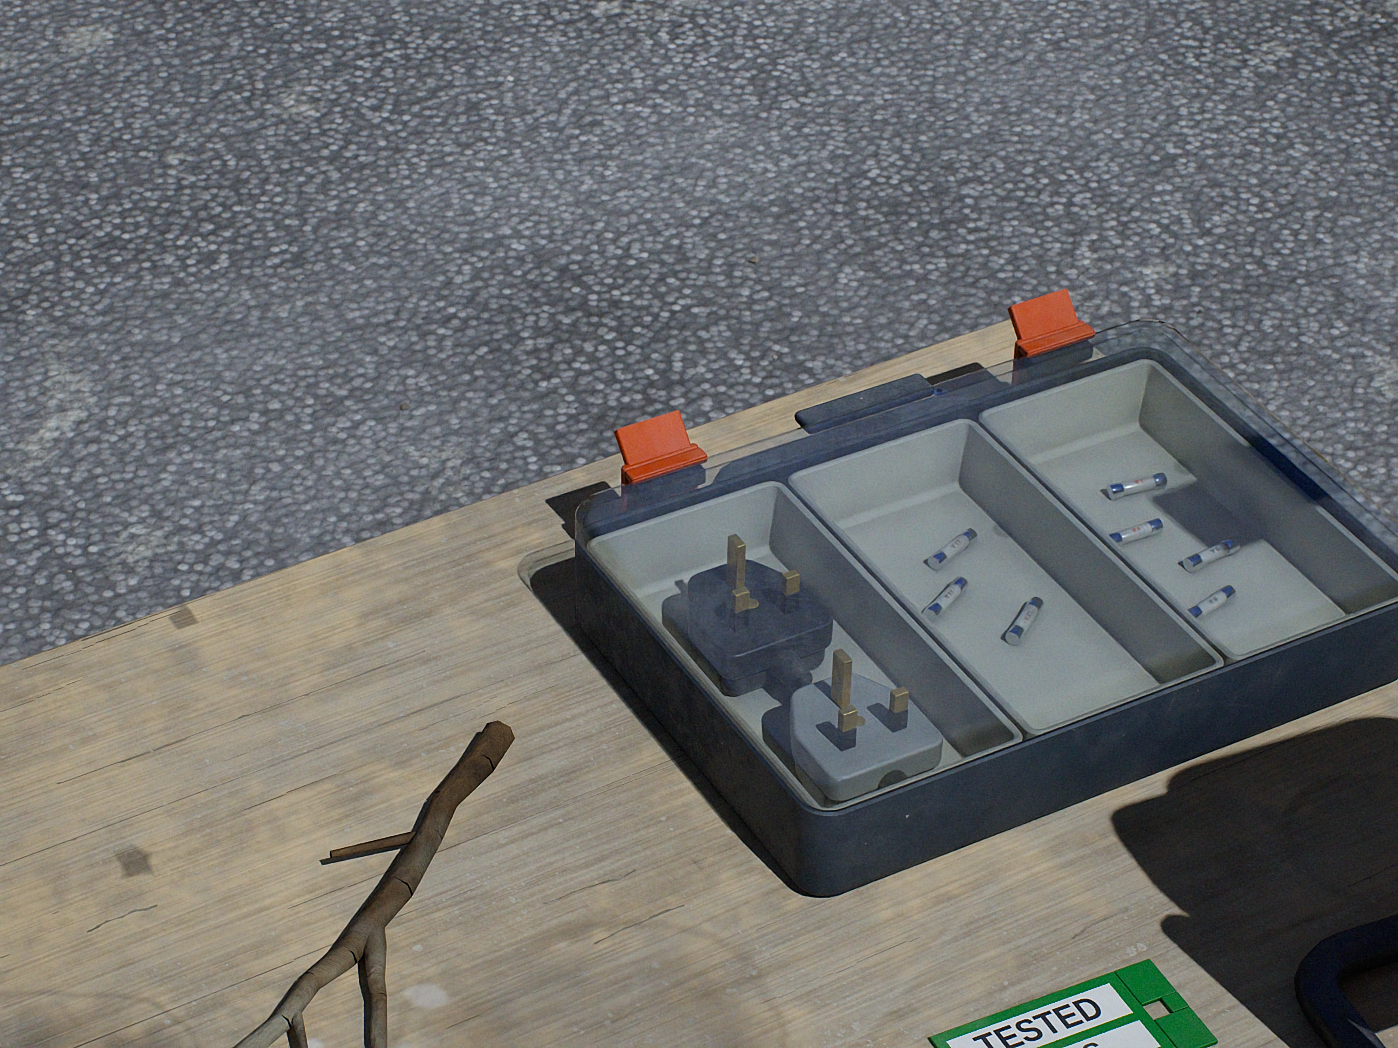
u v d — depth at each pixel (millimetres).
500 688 1382
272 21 3377
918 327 2997
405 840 1301
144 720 1363
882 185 3172
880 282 3049
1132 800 1339
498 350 2957
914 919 1286
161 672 1385
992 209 3144
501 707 1374
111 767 1341
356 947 1255
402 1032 1236
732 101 3280
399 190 3148
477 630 1410
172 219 3103
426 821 1306
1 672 1383
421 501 2792
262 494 2795
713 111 3265
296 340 2962
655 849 1312
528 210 3126
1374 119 3281
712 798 1335
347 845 1310
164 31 3358
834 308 3017
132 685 1379
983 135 3242
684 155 3204
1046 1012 1248
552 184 3161
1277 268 3080
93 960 1260
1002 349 1571
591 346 2964
